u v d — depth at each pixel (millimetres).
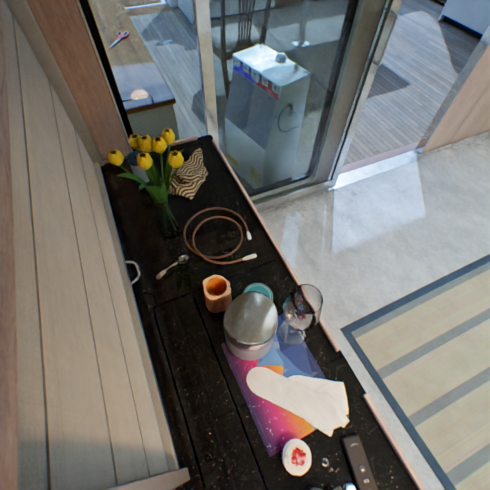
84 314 469
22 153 461
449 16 4023
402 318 1826
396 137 2786
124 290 844
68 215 575
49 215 472
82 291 498
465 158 2636
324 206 2315
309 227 2202
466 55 3640
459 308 1866
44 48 826
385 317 1828
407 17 4227
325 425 772
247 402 802
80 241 585
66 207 581
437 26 4070
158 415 680
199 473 722
